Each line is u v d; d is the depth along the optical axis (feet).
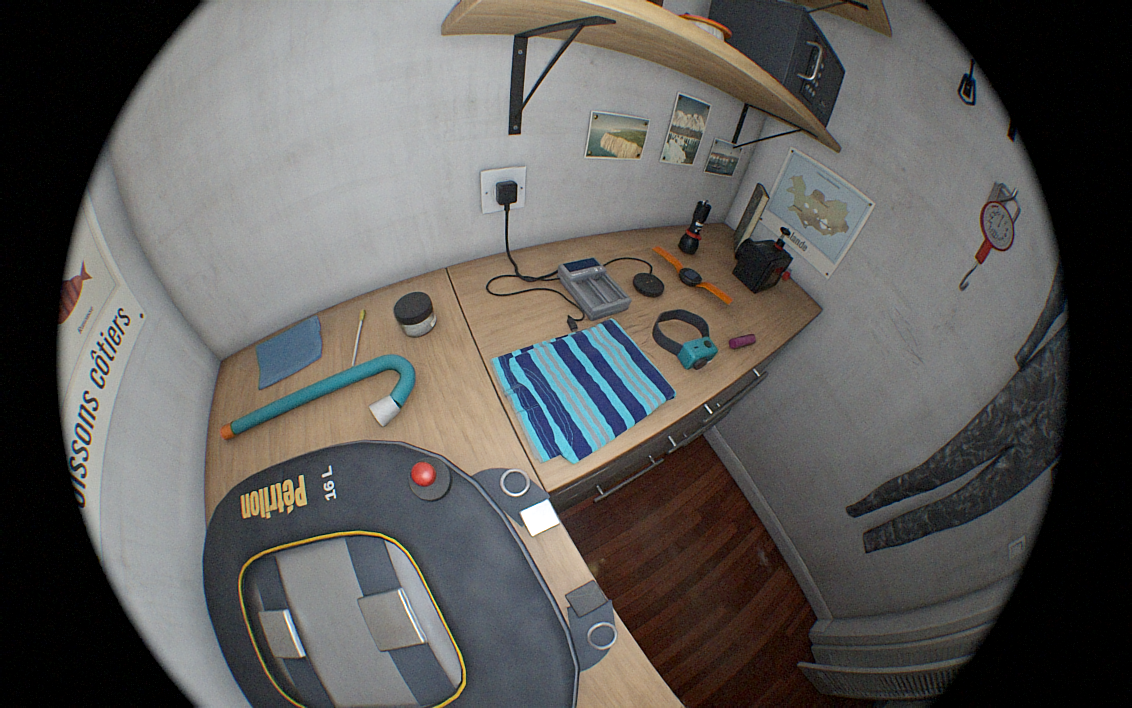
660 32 0.504
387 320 1.420
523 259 1.846
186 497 0.444
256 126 0.489
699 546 3.229
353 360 1.226
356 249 1.311
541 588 0.725
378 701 0.365
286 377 1.112
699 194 2.308
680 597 2.785
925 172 0.651
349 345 1.292
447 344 1.369
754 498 3.518
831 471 2.305
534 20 0.556
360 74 0.644
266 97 0.423
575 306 1.603
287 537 0.614
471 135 1.181
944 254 0.769
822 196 1.686
